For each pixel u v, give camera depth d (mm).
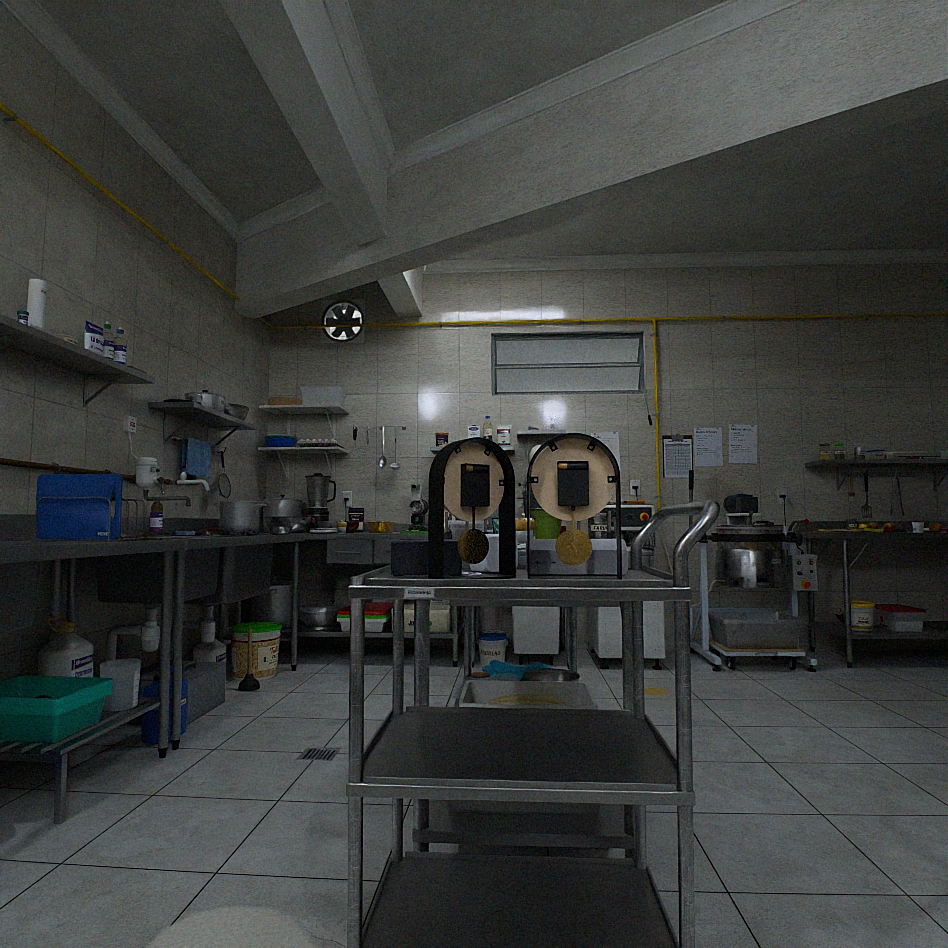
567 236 4535
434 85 2954
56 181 2654
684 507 1174
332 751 2579
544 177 2982
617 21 2564
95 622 2905
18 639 2441
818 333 4757
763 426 4731
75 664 2376
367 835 1867
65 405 2717
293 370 5016
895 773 2298
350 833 1002
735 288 4827
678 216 4229
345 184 3027
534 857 1353
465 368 4922
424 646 1493
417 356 4956
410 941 1089
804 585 4065
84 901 1514
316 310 5043
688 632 993
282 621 4284
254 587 3414
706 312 4828
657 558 4708
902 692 3410
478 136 3218
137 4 2459
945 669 3932
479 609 4694
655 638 4000
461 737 1228
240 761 2450
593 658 4361
